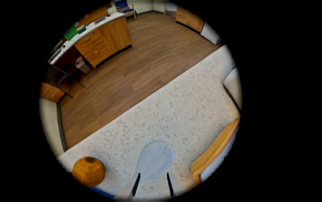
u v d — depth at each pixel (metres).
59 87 1.120
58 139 0.918
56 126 1.018
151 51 1.382
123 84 1.215
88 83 1.361
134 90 1.153
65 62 1.226
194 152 0.095
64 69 1.010
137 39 1.599
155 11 2.365
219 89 0.119
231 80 0.090
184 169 0.089
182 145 0.103
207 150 0.084
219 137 0.083
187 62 1.194
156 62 1.270
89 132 1.044
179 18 1.542
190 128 0.109
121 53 1.486
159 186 0.084
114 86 1.230
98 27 0.801
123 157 0.110
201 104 0.118
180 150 0.101
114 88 1.218
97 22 0.781
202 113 0.113
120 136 0.122
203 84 0.128
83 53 0.996
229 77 0.095
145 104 0.133
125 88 1.187
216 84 0.124
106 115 1.093
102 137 0.125
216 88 0.121
